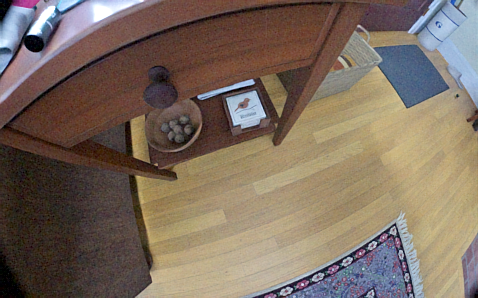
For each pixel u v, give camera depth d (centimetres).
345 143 66.3
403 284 43.9
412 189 58.6
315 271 49.5
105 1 6.9
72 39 5.9
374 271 47.7
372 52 55.3
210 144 48.6
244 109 46.1
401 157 63.9
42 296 10.6
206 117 51.6
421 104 74.5
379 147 65.6
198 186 60.8
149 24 7.5
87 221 30.0
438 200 55.8
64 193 26.3
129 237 42.5
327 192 59.7
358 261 49.7
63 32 6.1
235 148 65.7
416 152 64.6
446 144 65.8
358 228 54.5
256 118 45.2
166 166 46.5
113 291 26.7
